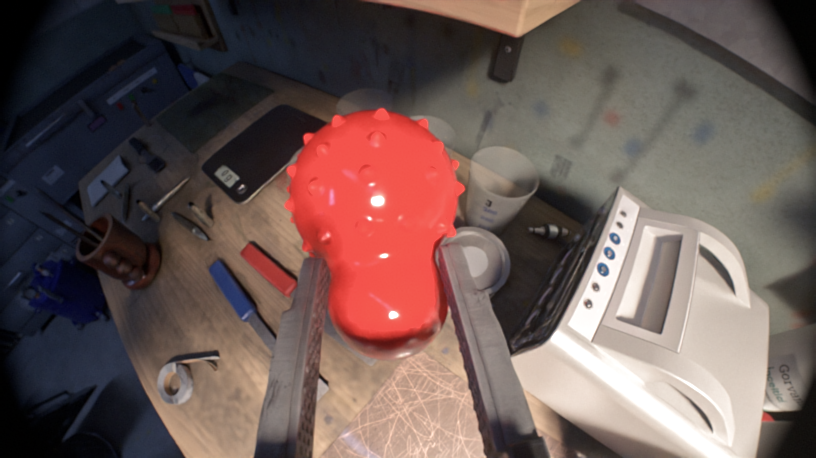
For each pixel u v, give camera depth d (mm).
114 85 884
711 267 176
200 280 348
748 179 186
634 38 192
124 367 1004
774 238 190
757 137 159
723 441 106
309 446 77
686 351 143
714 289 166
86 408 857
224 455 234
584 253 216
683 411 123
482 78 346
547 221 398
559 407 229
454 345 311
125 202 415
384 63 430
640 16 174
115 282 339
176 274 352
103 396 907
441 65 369
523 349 199
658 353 126
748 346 137
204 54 883
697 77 173
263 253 372
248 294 341
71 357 981
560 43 247
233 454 236
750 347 137
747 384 123
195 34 667
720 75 156
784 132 137
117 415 873
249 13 525
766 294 226
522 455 62
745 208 203
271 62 634
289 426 73
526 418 72
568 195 390
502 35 271
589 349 152
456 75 367
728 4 113
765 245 202
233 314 326
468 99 387
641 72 210
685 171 239
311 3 407
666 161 250
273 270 342
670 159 245
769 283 217
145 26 1190
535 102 322
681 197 261
